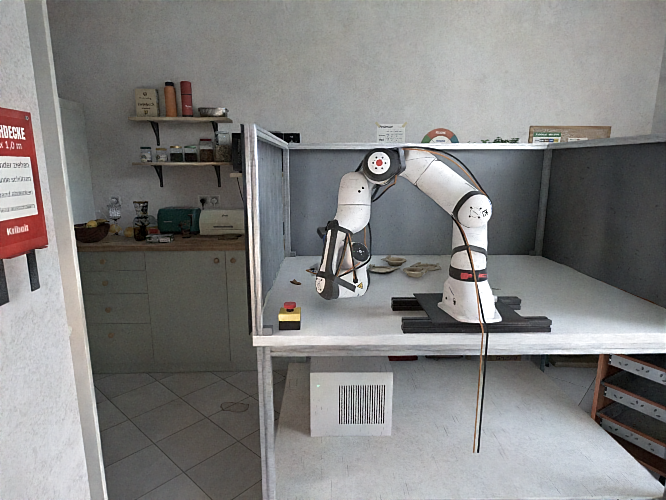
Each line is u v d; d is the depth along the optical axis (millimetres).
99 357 2747
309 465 1644
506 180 2366
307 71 2989
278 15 2907
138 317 2704
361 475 1592
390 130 3094
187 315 2716
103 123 3000
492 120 3112
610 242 1844
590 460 1673
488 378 2312
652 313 1490
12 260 852
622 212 1764
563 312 1500
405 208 2377
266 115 3037
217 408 2435
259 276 1251
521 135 3143
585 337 1312
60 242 1118
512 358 2763
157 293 2678
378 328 1353
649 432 1977
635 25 3021
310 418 1800
